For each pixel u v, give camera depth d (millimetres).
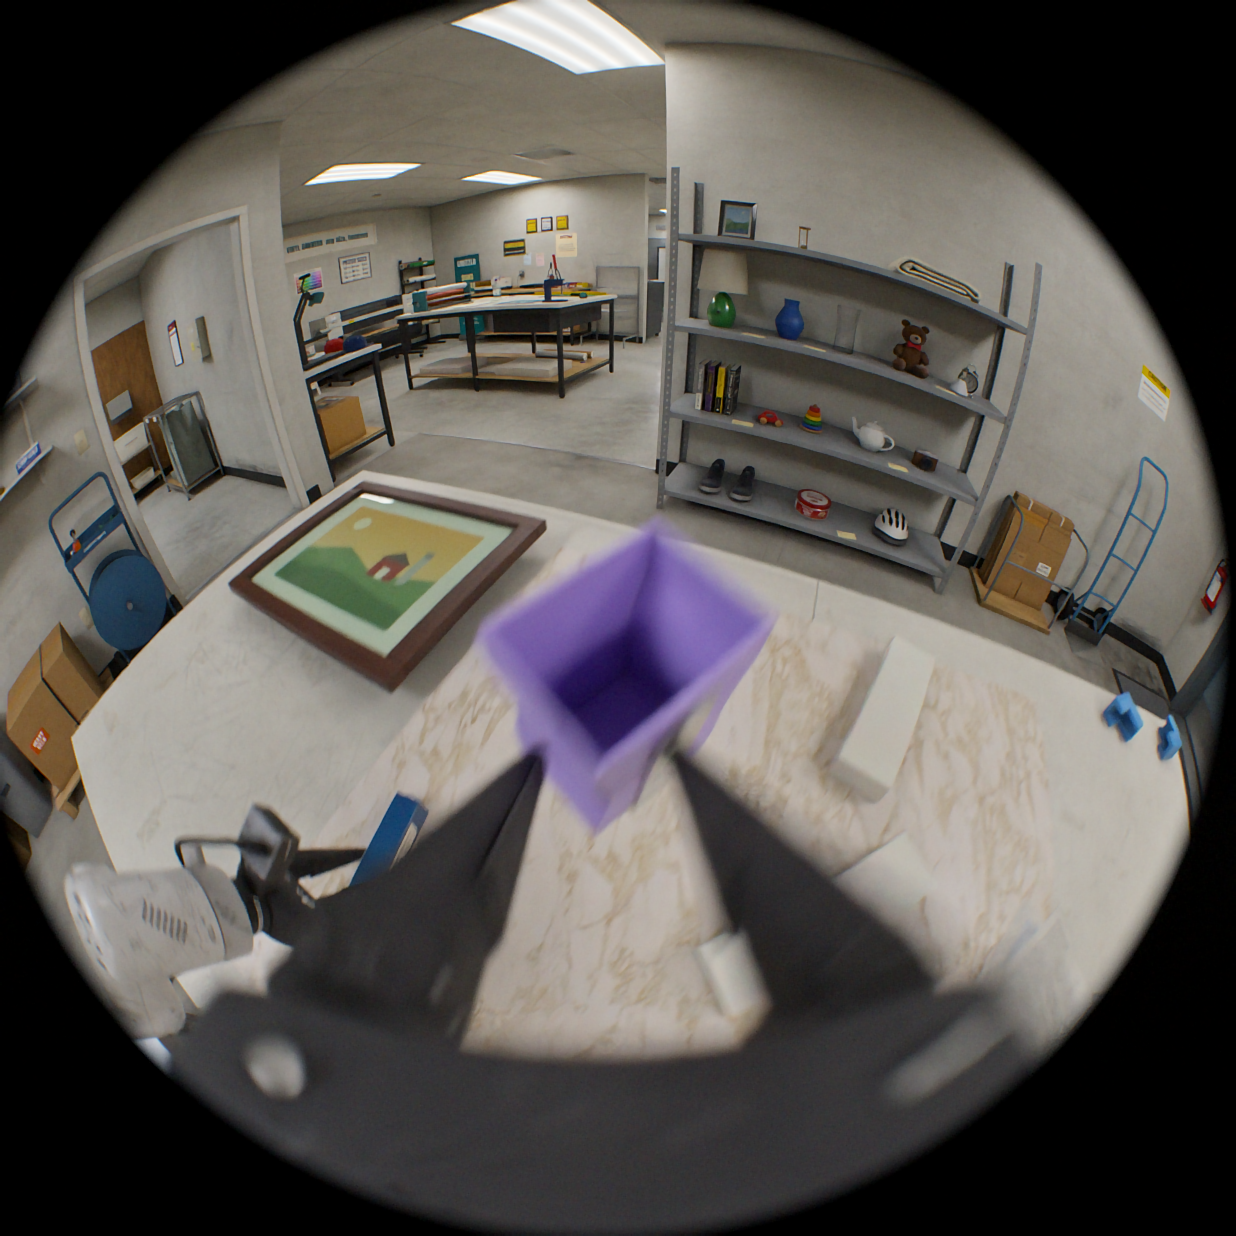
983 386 1491
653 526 176
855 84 689
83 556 987
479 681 605
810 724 547
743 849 80
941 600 1898
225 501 2837
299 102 770
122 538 1408
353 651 563
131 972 86
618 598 194
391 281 5689
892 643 593
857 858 411
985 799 432
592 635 200
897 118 745
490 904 75
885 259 1365
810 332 1803
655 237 9092
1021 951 261
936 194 972
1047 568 1672
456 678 609
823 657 630
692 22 590
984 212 881
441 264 6224
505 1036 291
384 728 547
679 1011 312
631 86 1466
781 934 53
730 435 2371
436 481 2725
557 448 3030
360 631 610
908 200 1081
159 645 640
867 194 1170
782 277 1676
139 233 669
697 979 335
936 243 1163
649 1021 306
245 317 1658
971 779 458
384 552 750
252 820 241
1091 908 250
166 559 2285
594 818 188
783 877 65
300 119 983
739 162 1324
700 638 184
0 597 638
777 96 945
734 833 87
